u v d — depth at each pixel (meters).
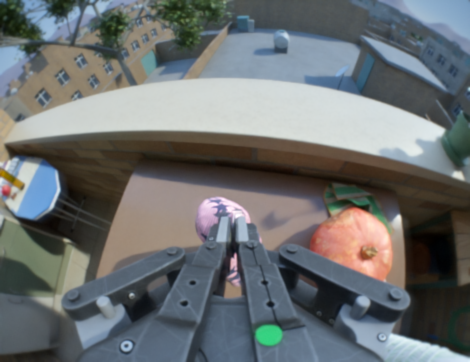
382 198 0.353
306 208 0.370
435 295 0.543
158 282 0.324
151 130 0.367
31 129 0.571
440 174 0.241
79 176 0.921
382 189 0.364
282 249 0.075
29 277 0.692
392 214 0.329
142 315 0.056
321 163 0.378
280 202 0.383
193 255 0.082
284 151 0.373
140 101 0.434
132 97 0.455
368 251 0.212
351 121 0.325
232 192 0.407
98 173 0.767
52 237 0.978
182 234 0.371
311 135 0.313
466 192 0.253
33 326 0.572
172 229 0.378
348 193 0.354
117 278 0.055
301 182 0.400
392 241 0.300
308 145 0.314
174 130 0.356
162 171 0.455
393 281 0.257
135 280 0.055
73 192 1.565
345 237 0.240
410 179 0.324
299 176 0.409
